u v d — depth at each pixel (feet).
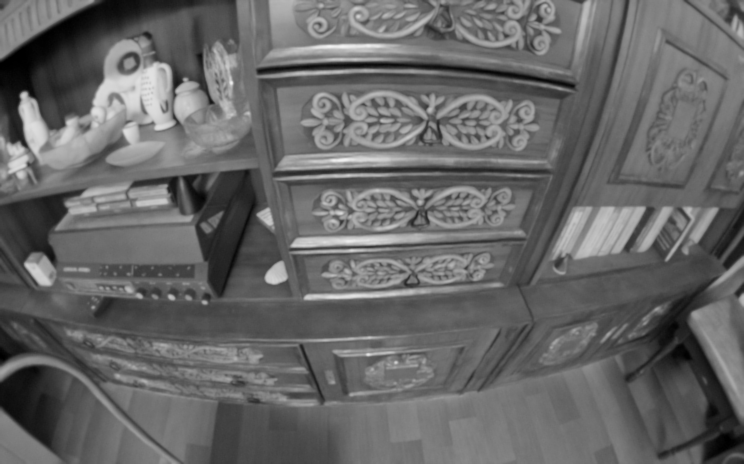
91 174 1.341
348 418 2.979
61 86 1.662
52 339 2.041
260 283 2.117
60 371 2.643
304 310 2.025
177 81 1.984
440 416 3.016
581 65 1.115
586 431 2.694
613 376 3.206
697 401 2.596
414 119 1.294
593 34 1.047
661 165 1.544
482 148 1.418
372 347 2.162
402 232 1.715
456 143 1.363
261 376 2.331
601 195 1.700
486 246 1.836
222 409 2.886
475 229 1.755
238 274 2.168
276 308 2.022
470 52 1.105
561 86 1.192
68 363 0.755
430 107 1.251
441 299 2.139
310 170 1.376
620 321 2.588
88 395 2.546
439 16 1.005
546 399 3.089
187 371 2.297
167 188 1.676
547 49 1.078
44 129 1.421
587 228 2.207
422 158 1.410
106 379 2.567
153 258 1.752
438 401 3.157
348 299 2.097
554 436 2.714
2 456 0.345
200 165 1.382
